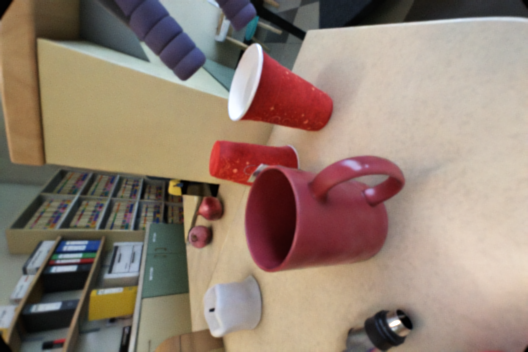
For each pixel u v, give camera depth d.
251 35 2.006
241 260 0.413
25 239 1.973
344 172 0.122
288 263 0.132
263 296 0.326
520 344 0.103
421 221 0.153
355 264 0.195
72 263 1.889
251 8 0.099
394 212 0.171
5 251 2.004
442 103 0.151
